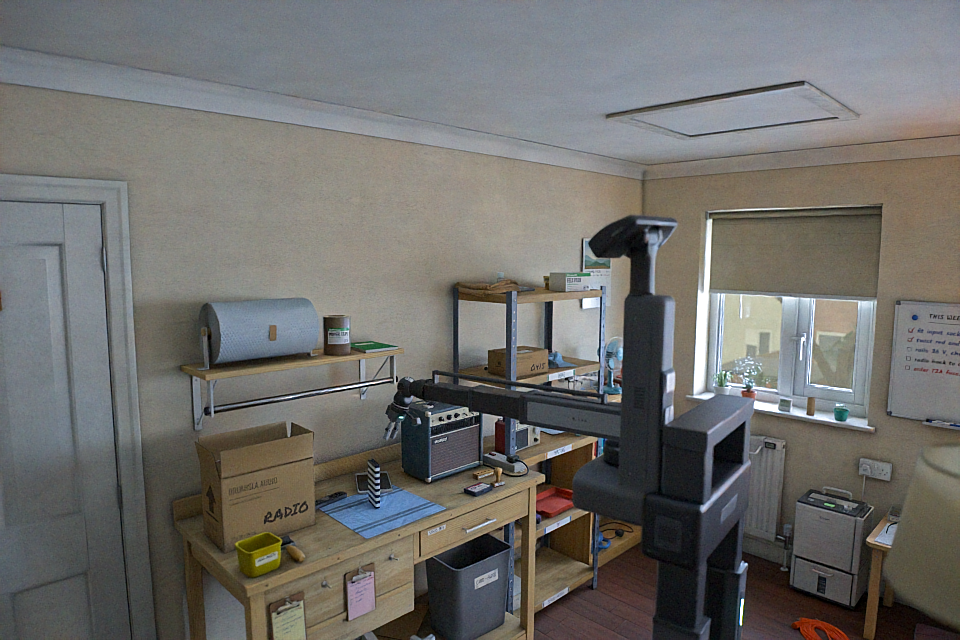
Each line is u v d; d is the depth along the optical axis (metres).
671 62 1.816
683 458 1.453
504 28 1.552
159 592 2.110
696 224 3.832
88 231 1.879
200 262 2.129
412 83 2.070
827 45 1.631
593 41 1.643
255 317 2.059
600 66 1.866
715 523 1.512
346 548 1.923
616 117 2.503
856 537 3.035
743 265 3.744
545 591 3.111
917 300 3.012
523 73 1.949
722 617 1.762
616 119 2.541
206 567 1.997
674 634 1.490
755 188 3.554
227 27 1.533
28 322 1.789
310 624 1.877
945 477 1.010
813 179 3.323
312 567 1.826
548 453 2.945
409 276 2.779
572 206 3.571
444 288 2.931
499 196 3.142
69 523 1.900
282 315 2.127
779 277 3.595
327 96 2.240
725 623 1.760
